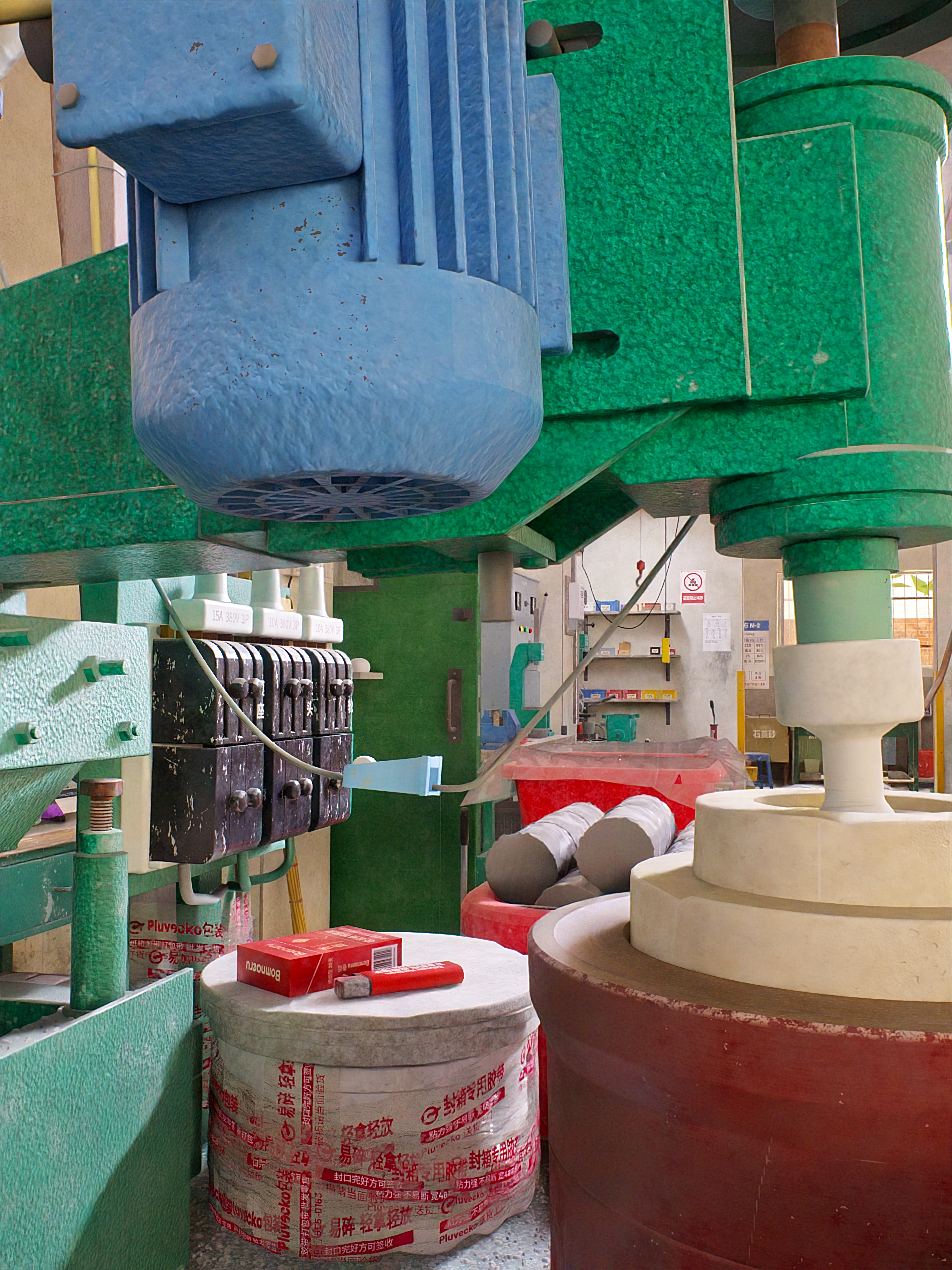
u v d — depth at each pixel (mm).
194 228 357
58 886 2334
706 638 9255
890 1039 352
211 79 292
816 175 439
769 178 443
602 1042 409
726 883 456
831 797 481
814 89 450
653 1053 390
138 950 844
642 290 444
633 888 481
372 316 334
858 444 445
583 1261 432
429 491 387
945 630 8803
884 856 420
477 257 360
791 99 453
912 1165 357
